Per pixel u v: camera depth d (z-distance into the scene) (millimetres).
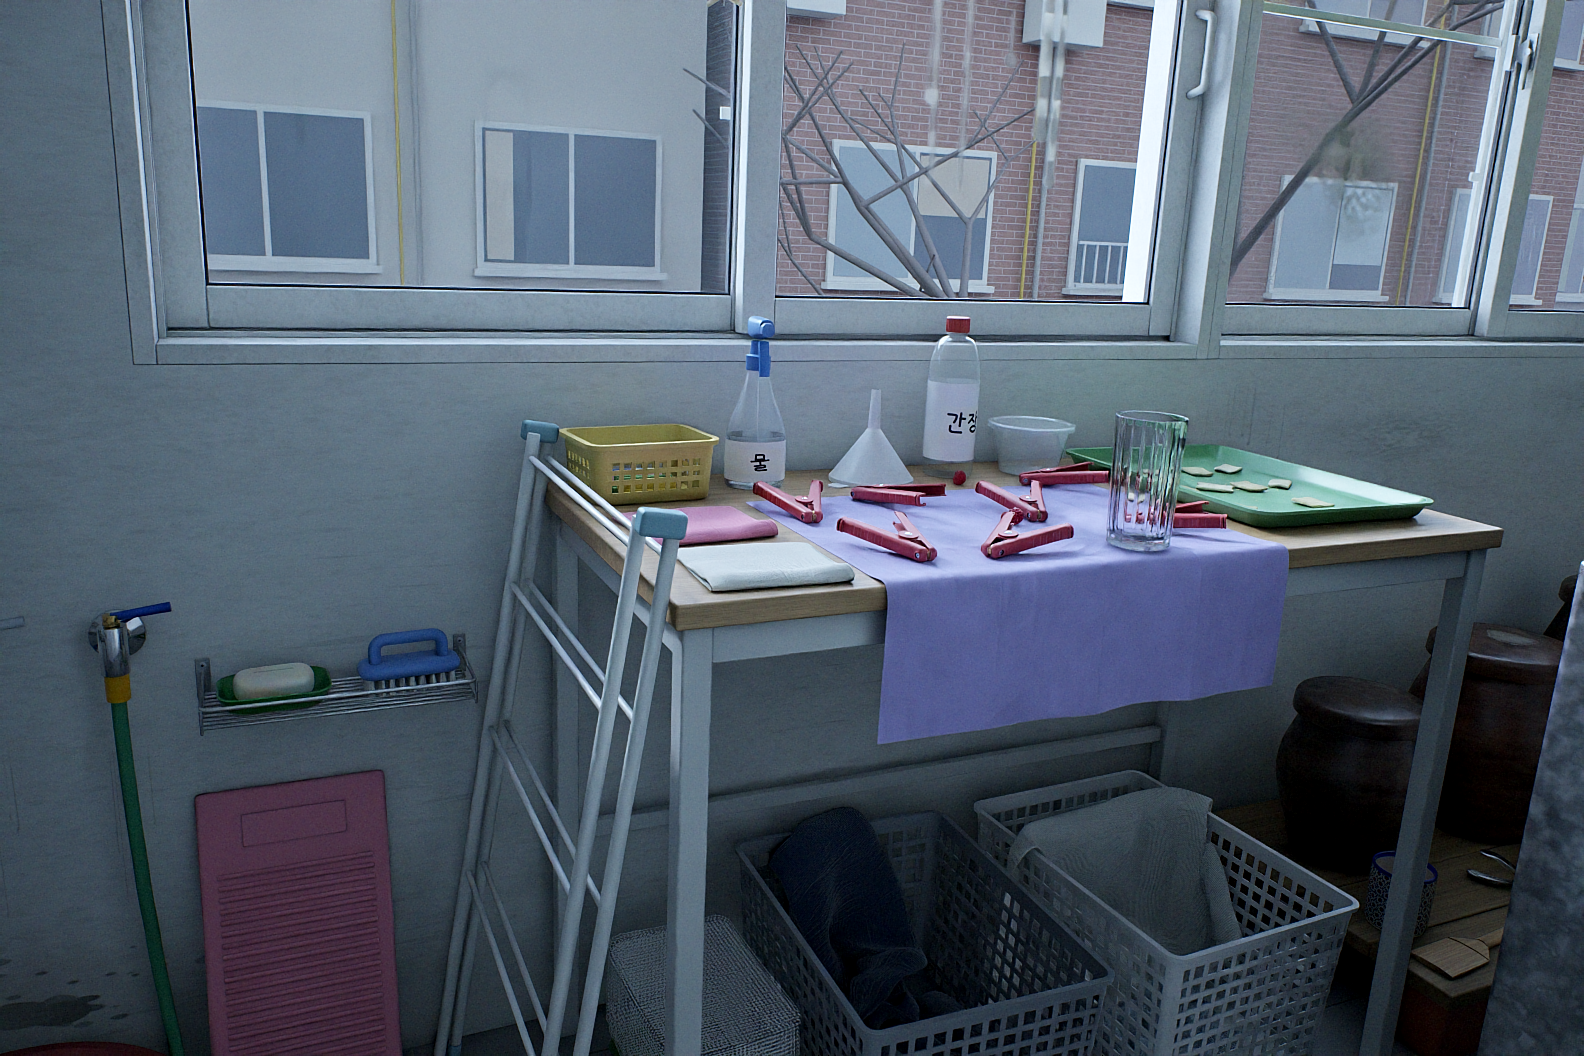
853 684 1818
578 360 1526
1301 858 2031
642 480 1420
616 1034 1519
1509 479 2337
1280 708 2224
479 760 1520
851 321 1738
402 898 1601
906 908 1789
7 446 1291
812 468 1700
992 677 1211
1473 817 2093
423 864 1602
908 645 1161
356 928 1517
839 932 1778
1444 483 2262
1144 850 1911
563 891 1636
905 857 1824
